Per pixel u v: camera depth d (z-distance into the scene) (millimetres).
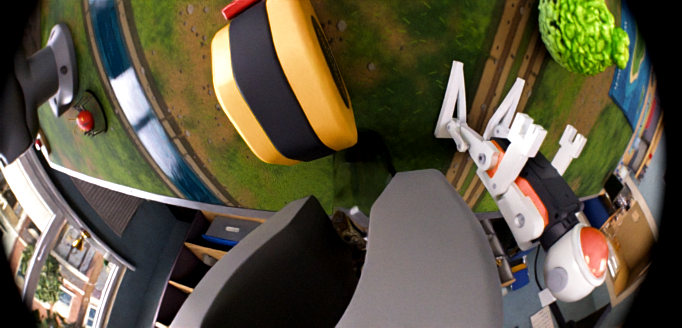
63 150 150
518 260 1416
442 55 98
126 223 1020
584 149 129
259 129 58
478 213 202
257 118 55
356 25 92
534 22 67
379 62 105
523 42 80
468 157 148
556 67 82
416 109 123
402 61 104
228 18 51
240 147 147
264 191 179
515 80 99
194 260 1380
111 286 734
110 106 114
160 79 106
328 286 76
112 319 570
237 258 55
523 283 1223
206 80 111
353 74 111
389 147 144
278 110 53
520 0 61
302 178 166
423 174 61
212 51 52
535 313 920
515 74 97
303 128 57
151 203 1402
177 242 1591
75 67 73
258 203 191
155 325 705
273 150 63
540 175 60
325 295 74
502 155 82
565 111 104
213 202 195
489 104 115
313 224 81
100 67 87
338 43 99
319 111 54
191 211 1819
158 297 1098
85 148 148
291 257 65
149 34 83
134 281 991
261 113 54
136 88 108
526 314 968
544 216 51
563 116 108
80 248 500
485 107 117
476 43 90
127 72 97
